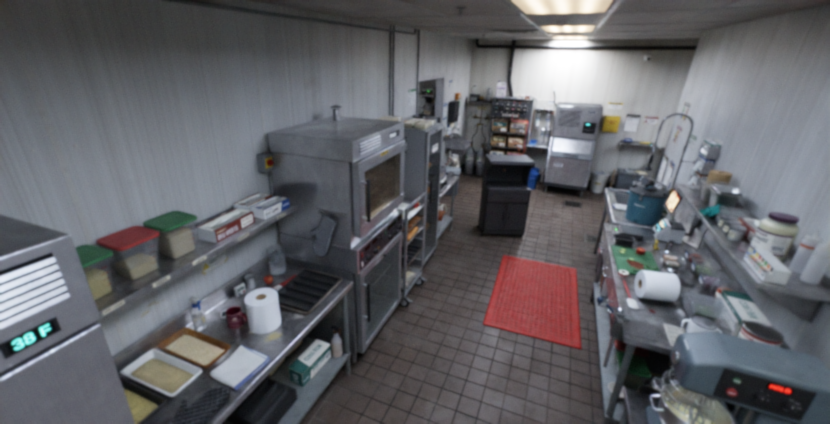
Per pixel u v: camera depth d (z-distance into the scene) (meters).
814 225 2.092
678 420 1.826
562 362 3.289
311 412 2.790
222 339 2.205
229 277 2.615
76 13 1.591
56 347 1.028
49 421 1.043
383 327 3.673
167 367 1.990
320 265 2.919
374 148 2.712
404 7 2.602
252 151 2.619
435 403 2.886
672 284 2.509
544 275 4.567
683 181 4.169
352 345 3.096
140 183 1.939
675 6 2.380
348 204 2.609
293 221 2.869
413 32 4.827
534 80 7.440
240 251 2.672
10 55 1.436
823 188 2.080
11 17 1.424
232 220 2.225
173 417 1.737
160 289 2.143
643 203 3.775
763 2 2.267
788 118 2.504
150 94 1.911
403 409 2.828
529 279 4.480
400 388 3.005
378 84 4.183
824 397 1.544
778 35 2.841
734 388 1.659
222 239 2.150
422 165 3.927
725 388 1.674
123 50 1.768
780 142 2.535
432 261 4.855
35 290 0.966
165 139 2.023
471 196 7.082
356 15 3.231
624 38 6.457
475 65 7.773
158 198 2.042
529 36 6.274
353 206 2.635
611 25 3.811
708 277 2.787
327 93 3.324
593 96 7.140
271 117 2.734
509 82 7.552
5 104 1.443
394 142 3.038
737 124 3.172
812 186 2.164
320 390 2.683
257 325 2.227
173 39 1.974
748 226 2.378
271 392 2.551
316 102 3.199
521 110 7.269
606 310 3.571
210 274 2.457
